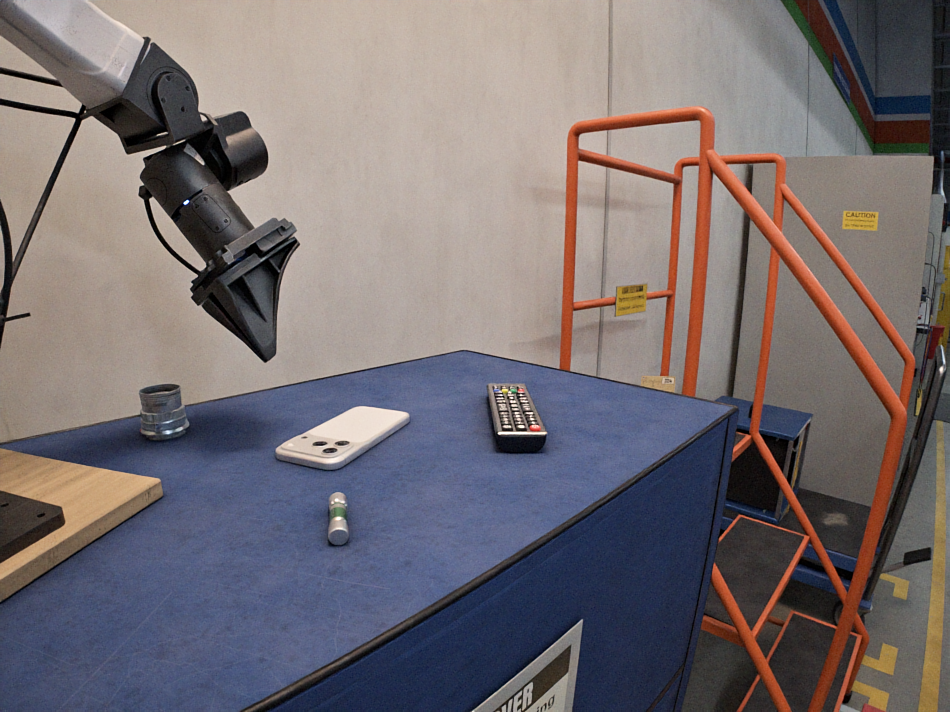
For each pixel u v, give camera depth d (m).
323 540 0.343
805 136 2.858
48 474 0.383
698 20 1.602
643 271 1.540
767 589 1.082
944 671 1.284
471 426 0.564
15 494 0.326
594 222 1.310
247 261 0.459
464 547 0.338
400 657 0.263
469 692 0.315
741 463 1.763
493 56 0.973
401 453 0.491
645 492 0.453
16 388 0.530
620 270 1.440
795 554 1.211
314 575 0.305
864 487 1.939
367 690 0.250
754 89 2.081
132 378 0.626
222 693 0.213
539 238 1.161
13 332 0.520
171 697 0.207
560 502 0.398
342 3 0.735
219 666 0.229
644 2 1.340
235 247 0.443
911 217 1.689
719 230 1.956
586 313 1.348
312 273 0.786
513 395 0.598
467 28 0.915
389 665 0.258
